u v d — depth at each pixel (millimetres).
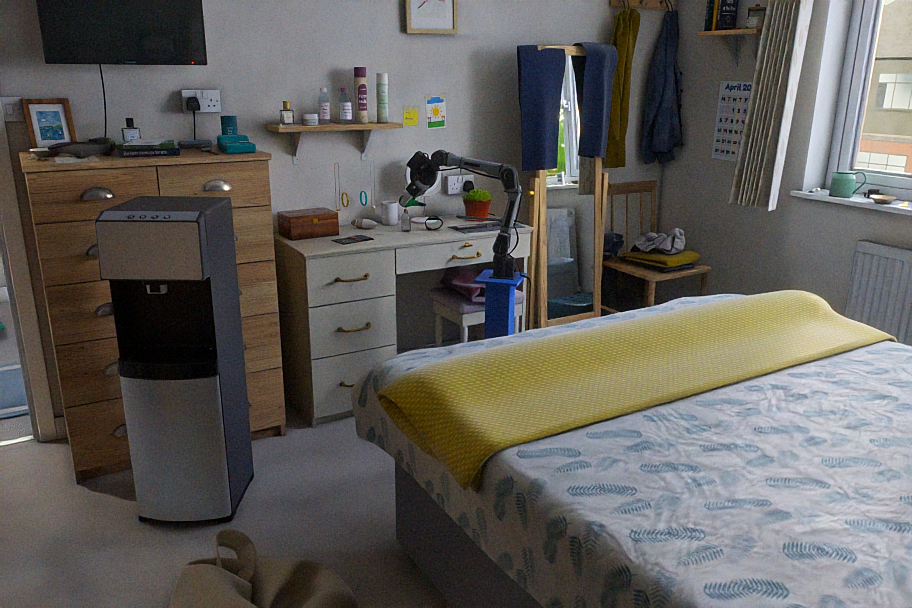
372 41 3266
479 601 1886
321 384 3083
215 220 2294
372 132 3377
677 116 4060
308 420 3178
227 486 2442
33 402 2958
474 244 3283
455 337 3909
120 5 2642
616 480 1518
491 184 3772
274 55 3073
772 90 3393
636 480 1519
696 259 3914
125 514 2521
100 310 2552
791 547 1284
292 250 3029
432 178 2902
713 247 4094
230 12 2946
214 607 1798
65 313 2513
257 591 2053
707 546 1301
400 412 1876
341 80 3242
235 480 2525
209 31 2925
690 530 1351
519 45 3441
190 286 2358
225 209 2393
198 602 1833
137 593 2142
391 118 3406
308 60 3148
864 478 1533
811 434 1716
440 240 3176
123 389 2328
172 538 2394
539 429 1704
